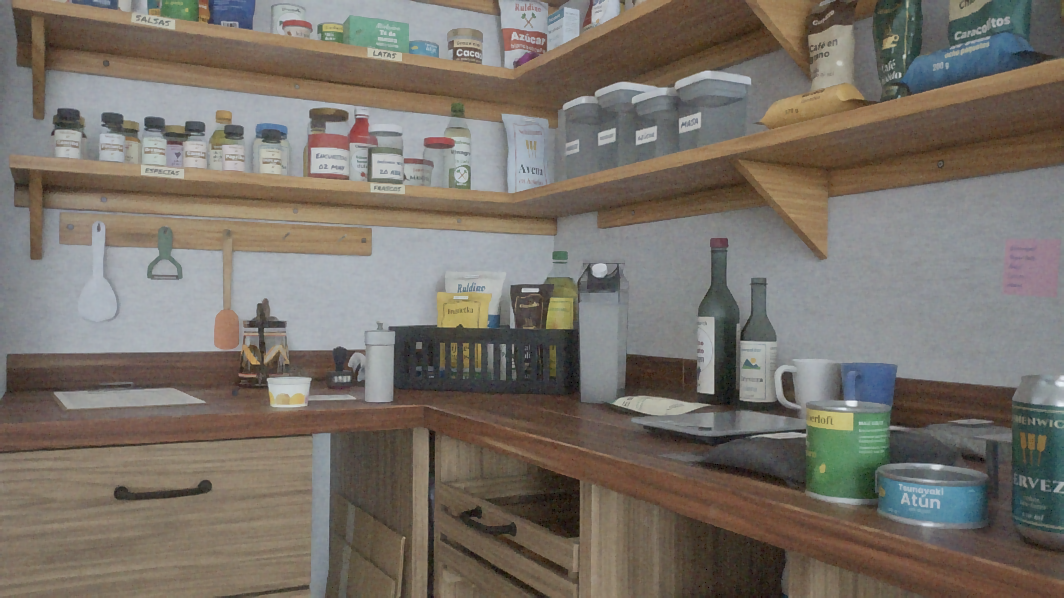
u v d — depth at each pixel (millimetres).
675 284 1884
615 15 1768
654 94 1662
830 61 1374
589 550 1127
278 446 1456
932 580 652
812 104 1261
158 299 1906
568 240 2283
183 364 1912
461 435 1413
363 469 1838
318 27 1985
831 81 1375
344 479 1957
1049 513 638
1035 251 1190
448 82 2056
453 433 1442
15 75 1786
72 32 1707
